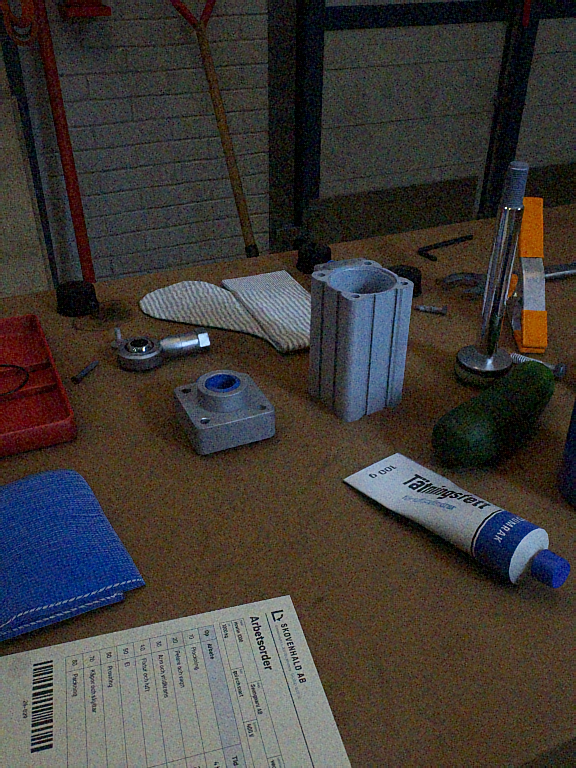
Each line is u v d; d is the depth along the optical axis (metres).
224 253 2.789
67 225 2.490
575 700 0.386
